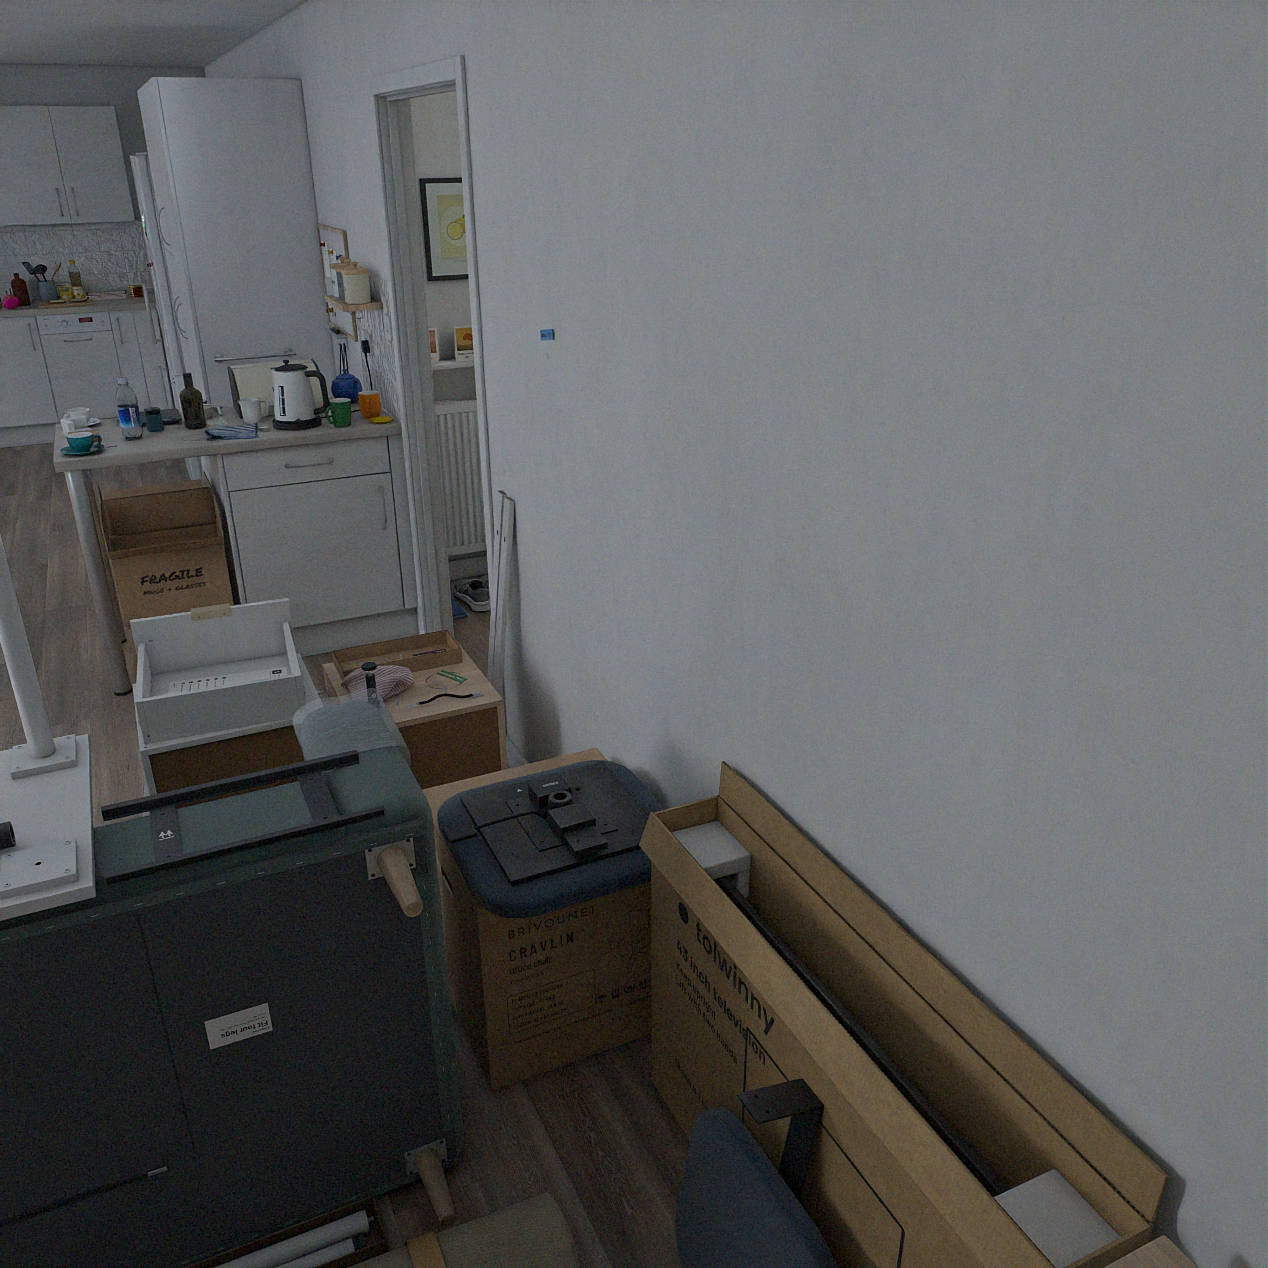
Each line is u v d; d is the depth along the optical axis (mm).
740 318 1798
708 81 1755
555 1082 2364
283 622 2991
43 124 7096
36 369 7360
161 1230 1892
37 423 7481
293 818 1779
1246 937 1123
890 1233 1549
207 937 1720
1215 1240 1234
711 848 2063
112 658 4002
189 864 1663
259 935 1759
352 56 3806
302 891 1763
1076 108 1128
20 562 5397
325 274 4919
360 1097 1973
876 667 1629
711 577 2060
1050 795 1345
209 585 4053
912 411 1449
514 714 3458
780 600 1846
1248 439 1021
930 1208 1442
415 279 3865
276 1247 1968
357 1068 1946
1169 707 1159
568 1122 2267
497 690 3261
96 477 6796
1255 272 986
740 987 1859
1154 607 1153
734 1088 1963
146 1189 1847
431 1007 1966
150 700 2580
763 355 1755
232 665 2962
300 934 1792
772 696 1931
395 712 2869
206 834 1739
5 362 7268
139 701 2572
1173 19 1013
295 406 4009
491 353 3010
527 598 3117
